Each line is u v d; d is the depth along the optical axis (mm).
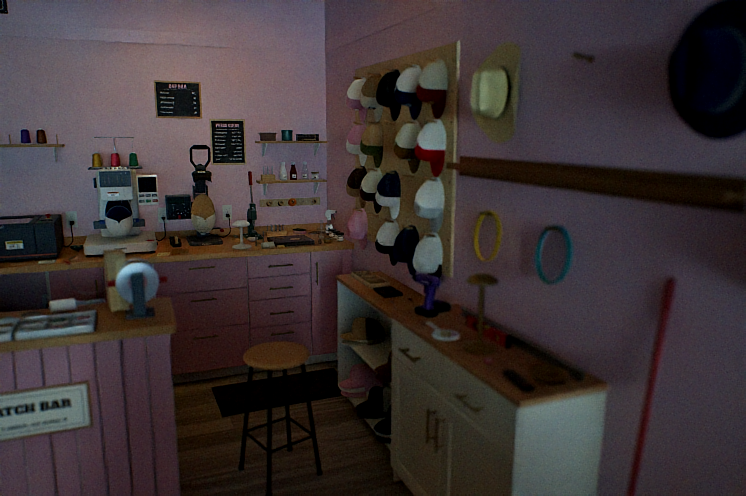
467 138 2725
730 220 1546
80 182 4120
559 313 2208
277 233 4544
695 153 1627
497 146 2508
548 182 2195
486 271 2653
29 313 2562
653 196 1754
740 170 1509
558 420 1953
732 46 1425
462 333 2485
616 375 1959
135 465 2521
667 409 1775
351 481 2947
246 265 4055
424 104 3062
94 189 4160
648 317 1819
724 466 1610
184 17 4166
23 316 2542
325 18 4509
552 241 2215
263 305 4132
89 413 2404
